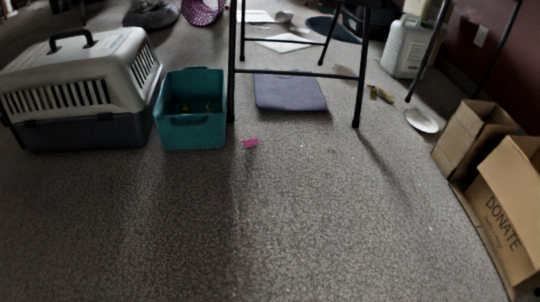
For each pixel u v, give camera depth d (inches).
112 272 19.08
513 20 29.49
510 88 36.34
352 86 44.16
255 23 67.11
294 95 39.64
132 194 25.14
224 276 19.97
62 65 21.79
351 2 22.29
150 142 30.88
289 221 24.18
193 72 34.44
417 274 20.20
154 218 23.39
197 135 28.90
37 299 15.88
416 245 22.40
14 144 28.93
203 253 21.32
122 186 25.75
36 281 17.00
